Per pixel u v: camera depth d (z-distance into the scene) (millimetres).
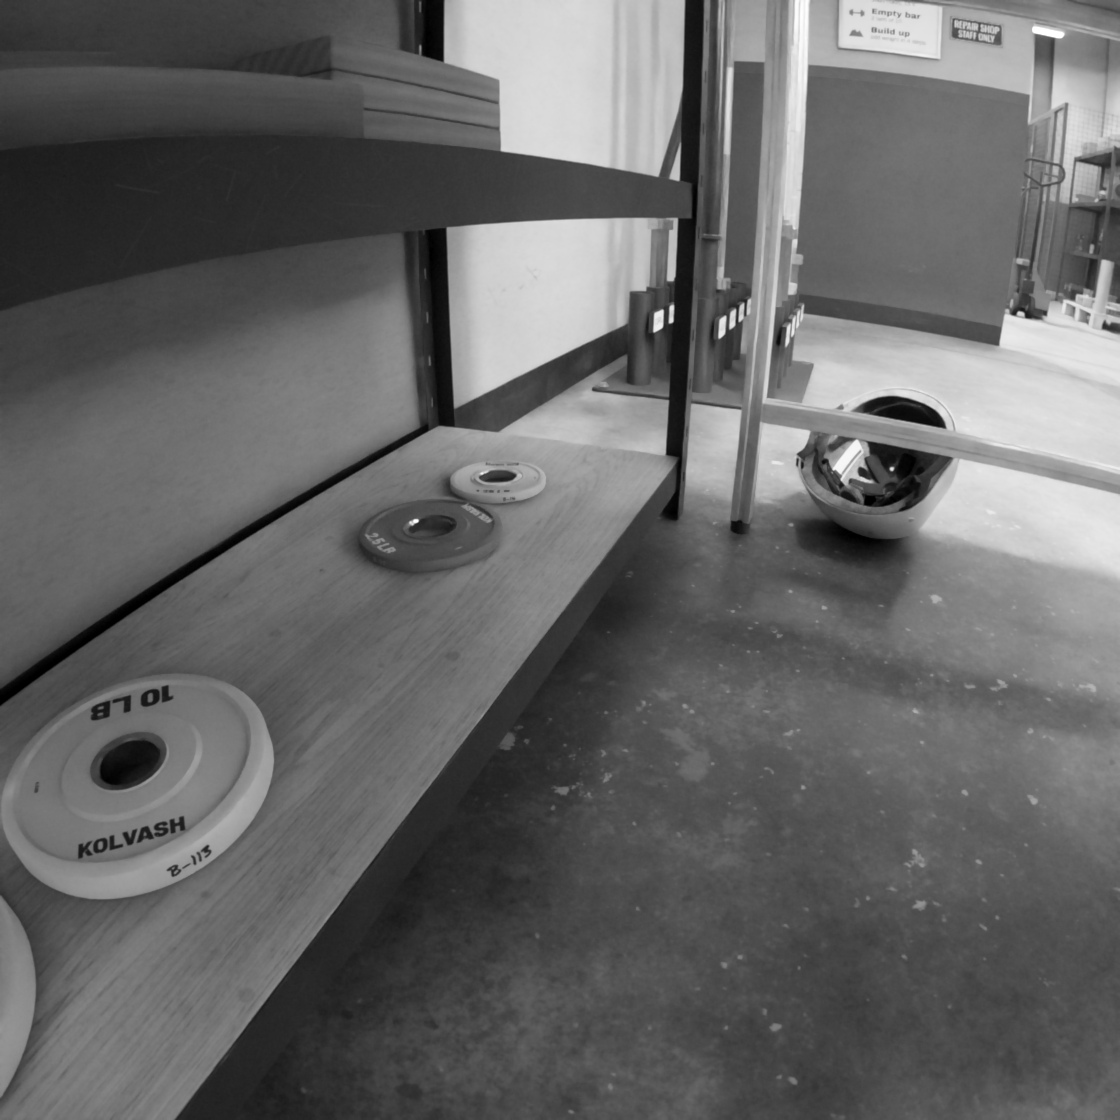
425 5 886
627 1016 437
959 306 3064
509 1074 397
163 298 667
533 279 1534
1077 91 5874
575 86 1495
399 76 645
